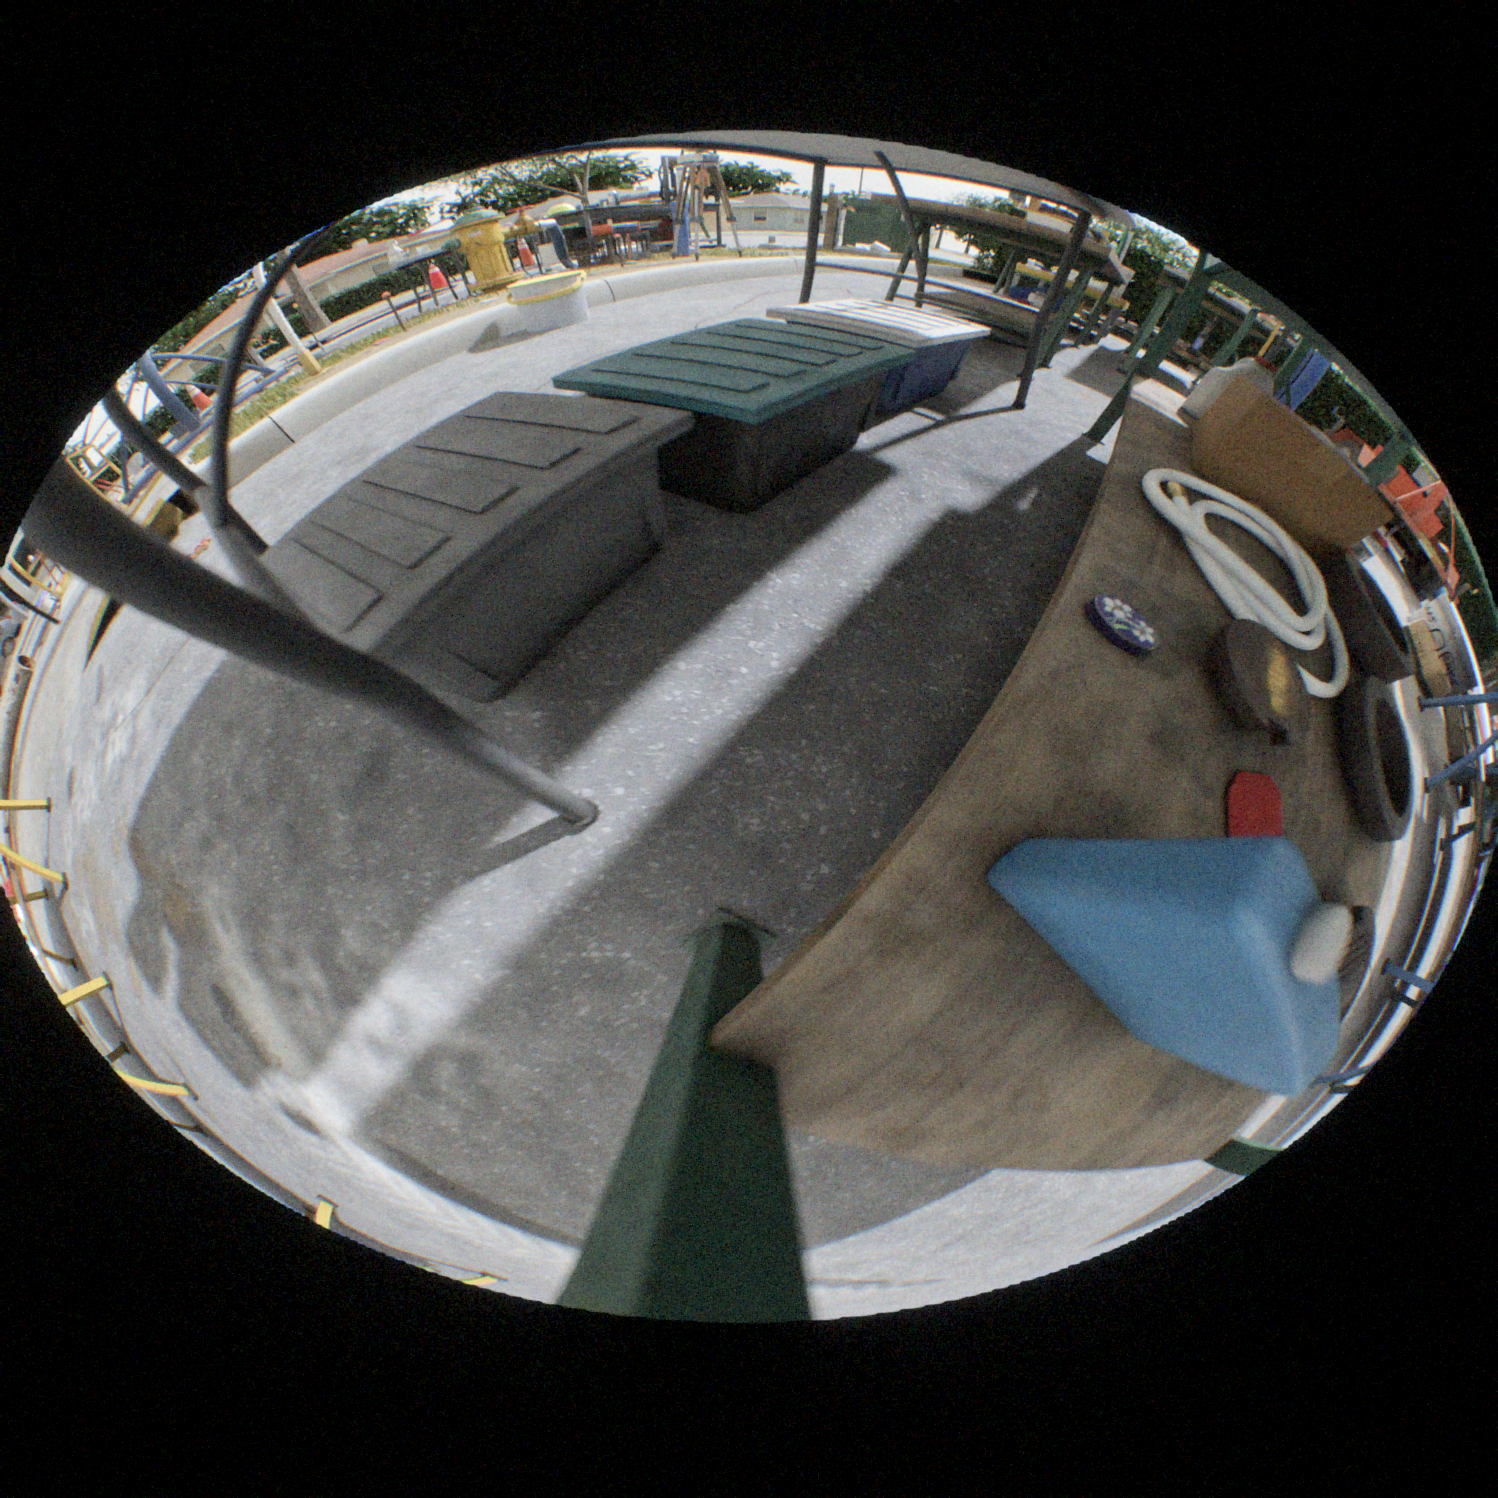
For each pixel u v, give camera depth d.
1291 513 0.219
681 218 0.810
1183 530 0.216
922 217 0.338
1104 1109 0.110
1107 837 0.164
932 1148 0.113
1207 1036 0.067
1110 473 0.258
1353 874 0.141
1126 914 0.082
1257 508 0.242
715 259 1.129
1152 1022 0.099
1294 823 0.160
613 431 0.288
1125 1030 0.130
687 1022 0.172
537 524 0.274
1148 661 0.194
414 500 0.268
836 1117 0.124
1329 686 0.177
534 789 0.290
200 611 0.066
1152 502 0.234
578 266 1.235
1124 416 0.324
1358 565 0.179
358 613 0.227
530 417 0.299
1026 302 0.723
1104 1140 0.099
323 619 0.231
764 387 0.315
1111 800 0.170
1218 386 0.264
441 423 0.314
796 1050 0.137
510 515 0.255
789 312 0.438
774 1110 0.102
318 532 0.264
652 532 0.435
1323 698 0.190
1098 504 0.243
